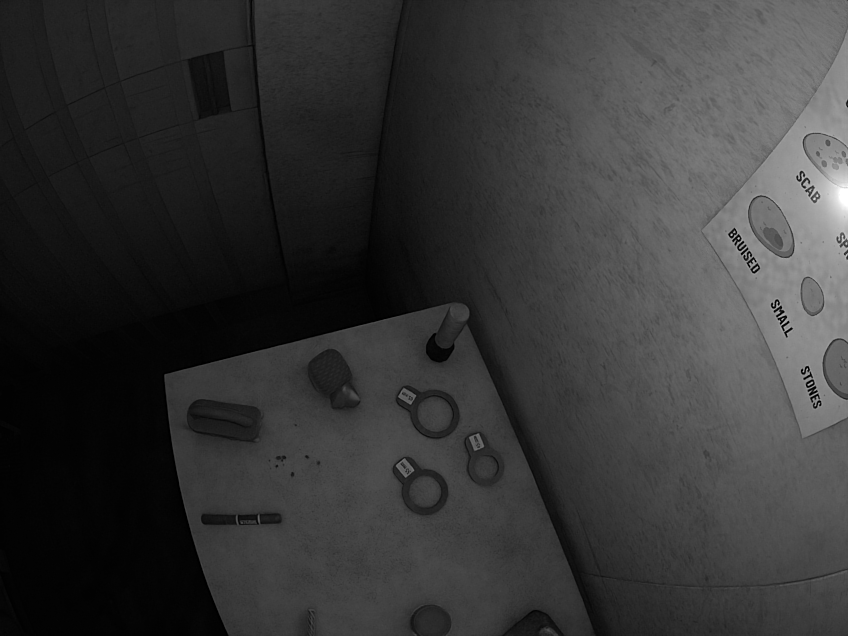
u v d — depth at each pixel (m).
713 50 0.167
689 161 0.238
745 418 0.227
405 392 0.611
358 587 0.442
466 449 0.587
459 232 0.692
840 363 0.128
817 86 0.092
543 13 0.320
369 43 0.702
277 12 0.543
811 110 0.107
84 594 0.684
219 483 0.474
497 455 0.585
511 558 0.503
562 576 0.494
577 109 0.341
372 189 1.173
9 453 0.819
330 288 1.608
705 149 0.218
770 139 0.156
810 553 0.124
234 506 0.463
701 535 0.270
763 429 0.207
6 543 0.544
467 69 0.507
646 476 0.357
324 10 0.583
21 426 0.924
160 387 1.284
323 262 1.423
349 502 0.509
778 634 0.113
